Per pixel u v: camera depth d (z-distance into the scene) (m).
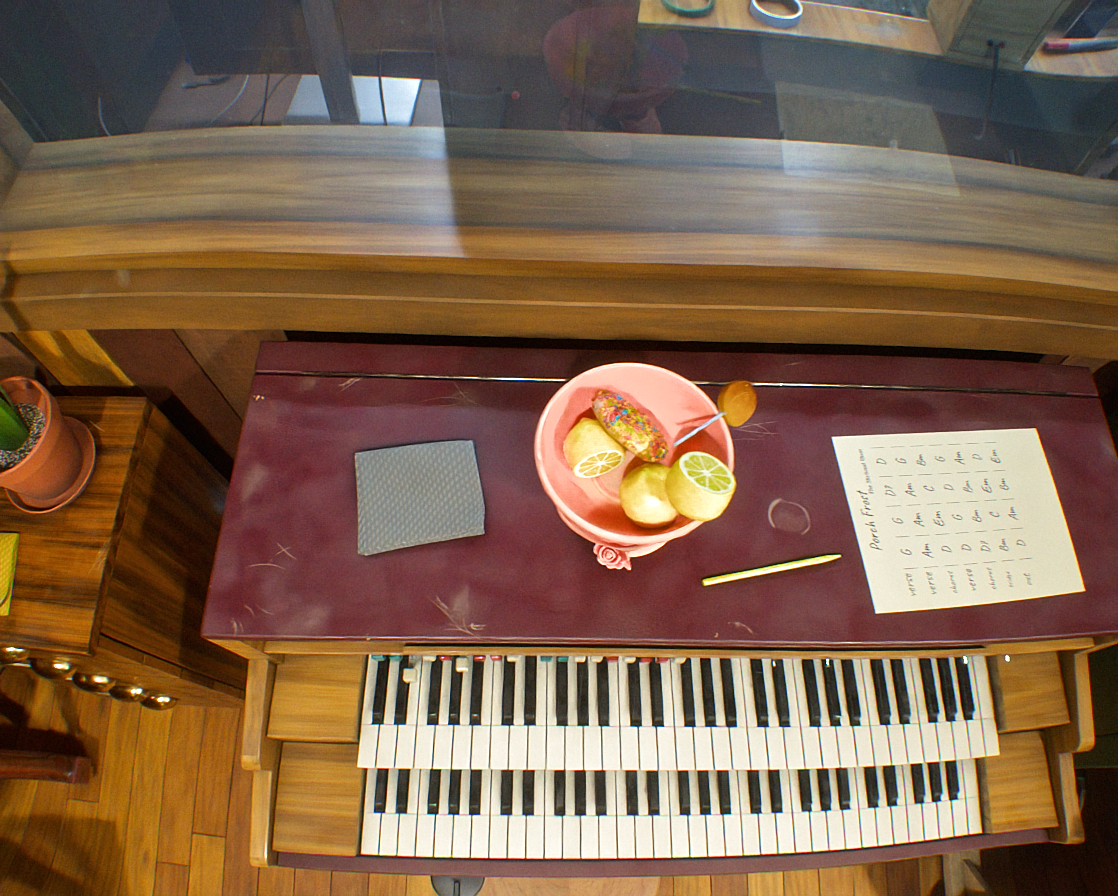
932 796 0.942
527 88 0.925
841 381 0.905
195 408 1.184
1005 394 0.907
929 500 0.838
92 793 1.552
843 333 0.900
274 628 0.748
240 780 1.594
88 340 0.992
